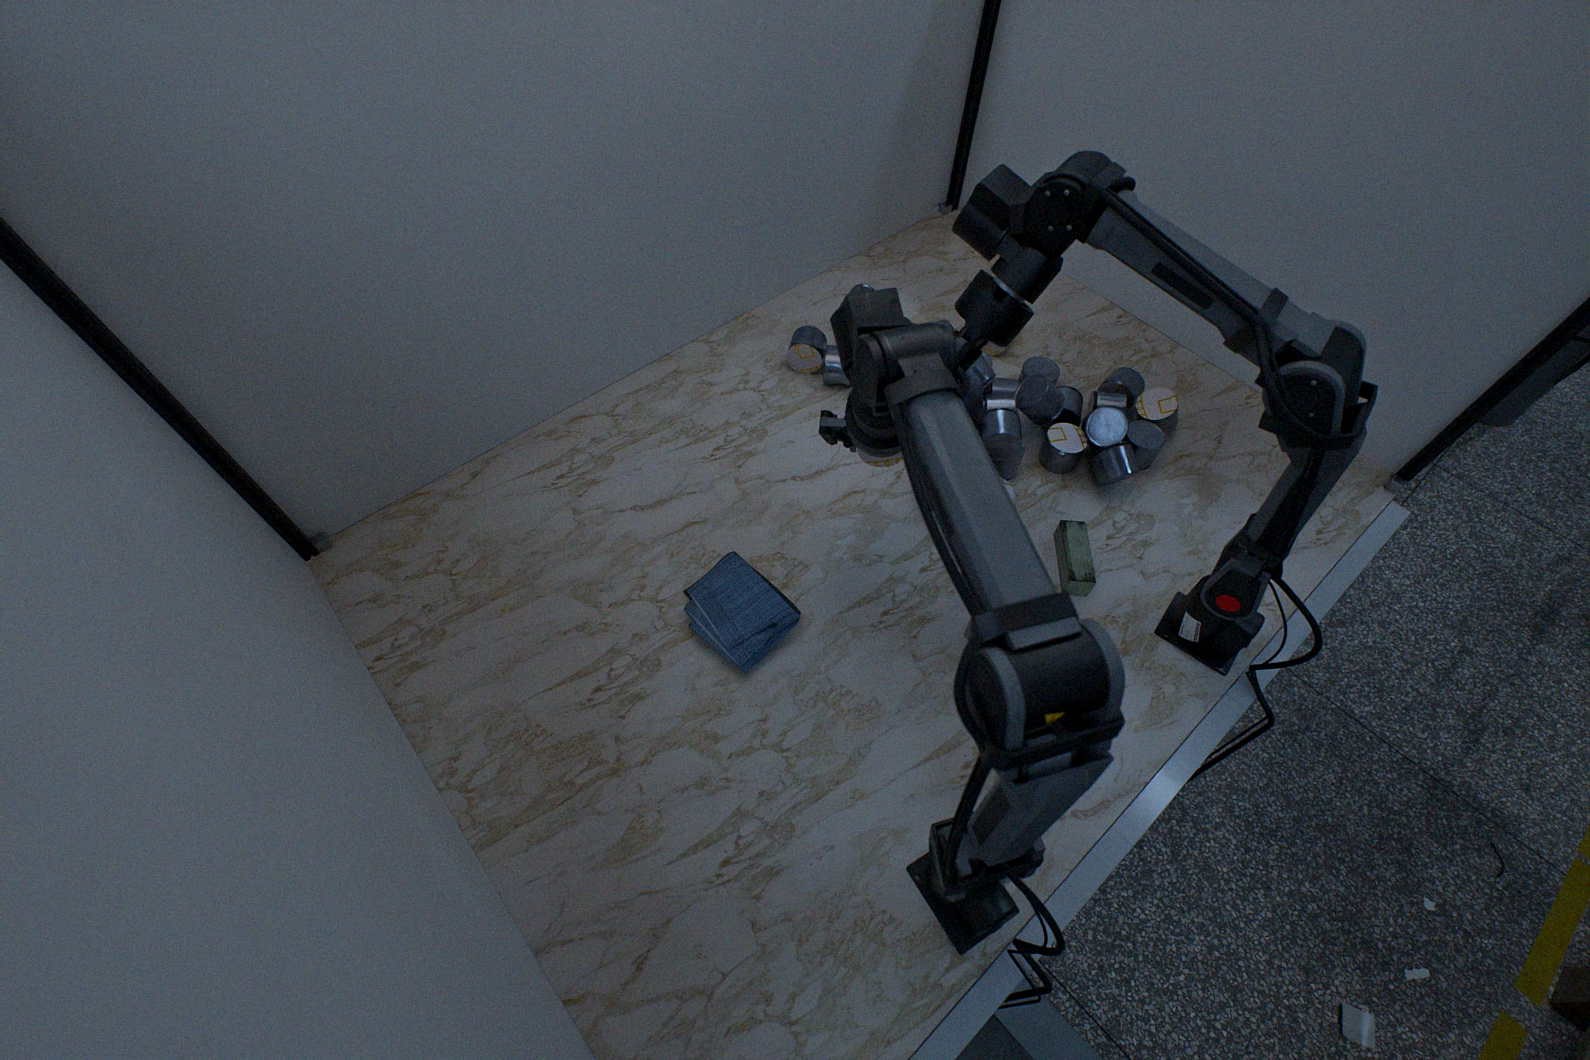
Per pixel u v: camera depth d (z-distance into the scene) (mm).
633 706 890
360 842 490
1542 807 1670
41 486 399
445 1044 408
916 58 1178
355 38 686
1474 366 978
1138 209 660
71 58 579
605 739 866
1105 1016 1421
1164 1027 1414
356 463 969
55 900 223
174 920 267
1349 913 1535
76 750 279
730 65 964
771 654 933
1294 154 1003
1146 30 1059
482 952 583
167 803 310
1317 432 652
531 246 939
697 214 1086
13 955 198
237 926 299
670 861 793
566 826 810
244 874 330
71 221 638
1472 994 1461
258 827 371
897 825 820
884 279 1361
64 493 420
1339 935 1512
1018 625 464
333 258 792
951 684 916
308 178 731
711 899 773
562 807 821
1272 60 966
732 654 910
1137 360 1256
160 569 478
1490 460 2257
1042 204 678
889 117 1223
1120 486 1100
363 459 973
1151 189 1175
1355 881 1570
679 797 831
